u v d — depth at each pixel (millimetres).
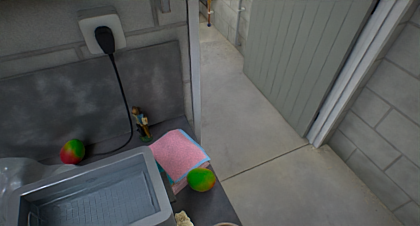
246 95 2208
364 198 1551
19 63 523
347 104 1475
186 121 842
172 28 621
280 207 1503
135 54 613
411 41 1111
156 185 464
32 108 595
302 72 1636
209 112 2053
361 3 1121
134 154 511
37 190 456
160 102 770
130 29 576
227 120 1994
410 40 1113
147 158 505
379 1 1084
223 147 1808
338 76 1430
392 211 1487
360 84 1353
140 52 615
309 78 1592
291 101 1850
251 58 2205
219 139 1859
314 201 1532
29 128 631
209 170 643
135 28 579
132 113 687
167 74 703
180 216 595
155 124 830
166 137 759
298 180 1632
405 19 1073
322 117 1652
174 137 758
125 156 508
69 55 556
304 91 1677
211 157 1746
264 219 1451
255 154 1770
